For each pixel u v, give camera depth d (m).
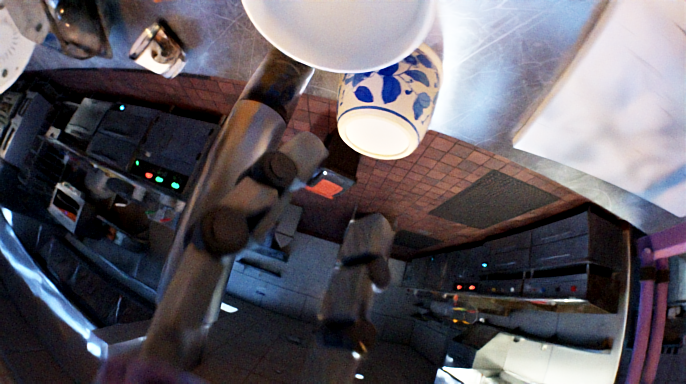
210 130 1.997
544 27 0.112
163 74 0.209
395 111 0.153
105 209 2.285
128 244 2.103
